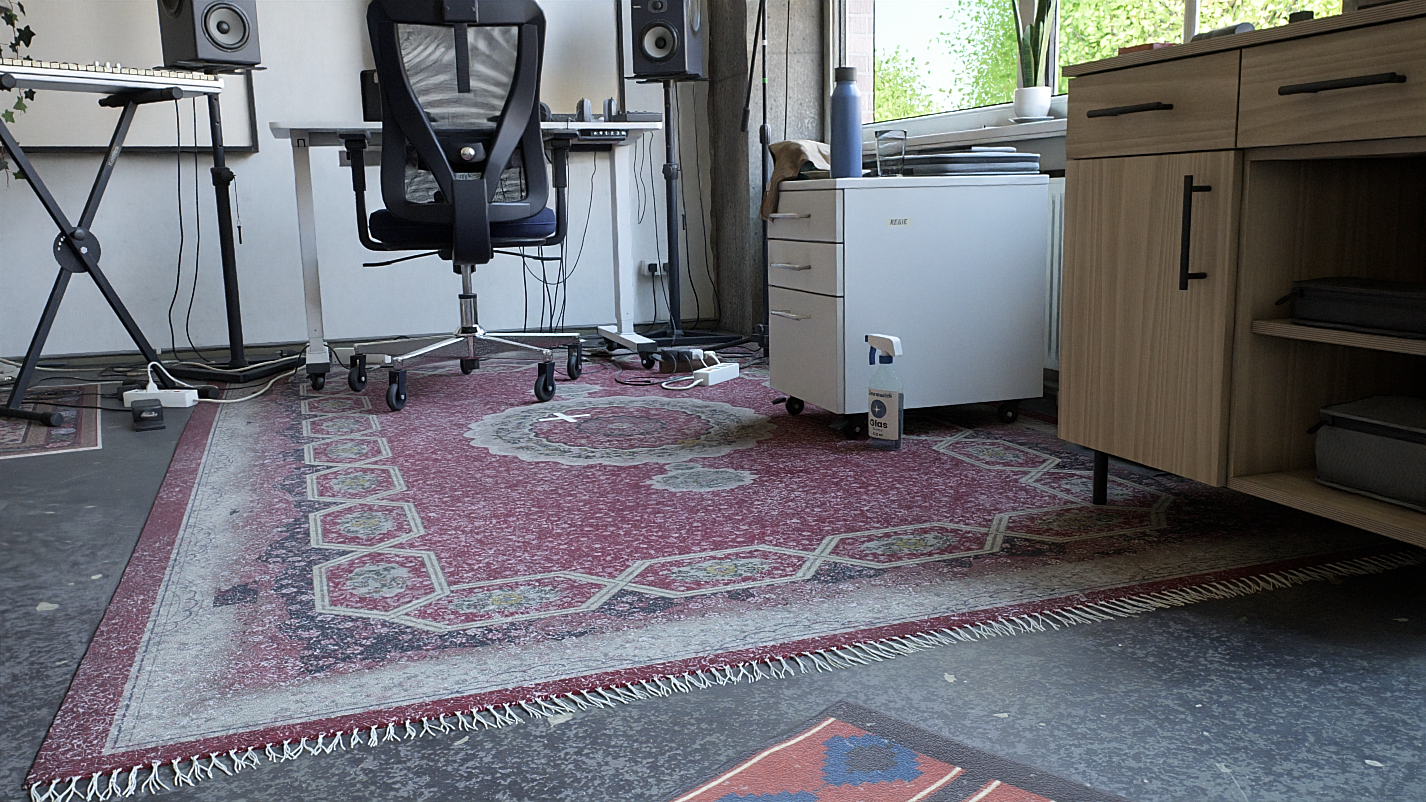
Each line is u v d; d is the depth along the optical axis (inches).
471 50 122.10
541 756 47.44
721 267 197.55
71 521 85.05
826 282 104.26
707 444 105.63
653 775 45.67
